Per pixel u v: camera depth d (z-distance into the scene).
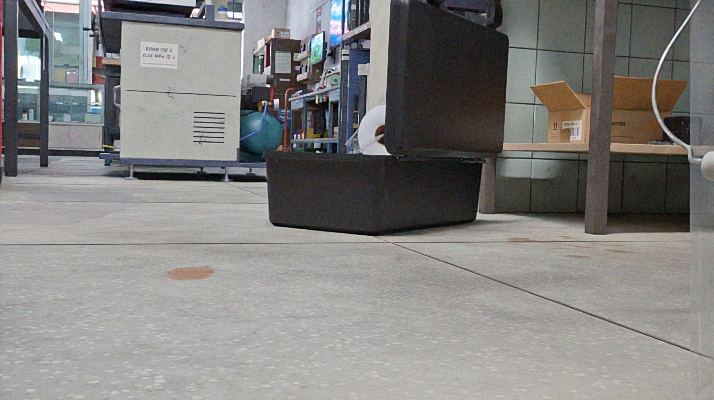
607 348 0.611
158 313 0.687
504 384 0.505
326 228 1.439
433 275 0.954
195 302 0.741
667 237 1.541
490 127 1.662
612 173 2.201
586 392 0.494
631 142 1.838
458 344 0.608
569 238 1.459
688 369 0.557
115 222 1.488
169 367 0.519
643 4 2.197
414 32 1.344
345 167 1.399
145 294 0.773
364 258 1.089
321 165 1.429
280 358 0.550
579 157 2.165
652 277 0.997
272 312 0.706
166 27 3.333
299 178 1.460
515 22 2.076
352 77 6.448
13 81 3.311
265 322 0.664
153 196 2.304
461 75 1.519
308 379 0.502
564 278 0.965
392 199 1.414
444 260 1.095
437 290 0.849
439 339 0.623
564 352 0.594
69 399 0.448
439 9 1.419
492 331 0.657
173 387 0.477
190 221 1.556
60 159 7.246
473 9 1.924
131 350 0.560
